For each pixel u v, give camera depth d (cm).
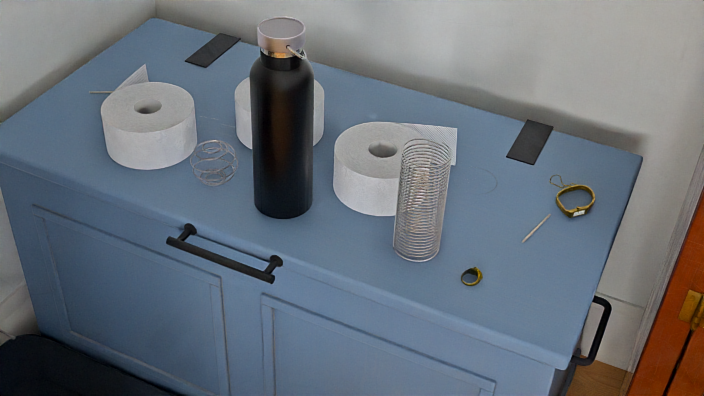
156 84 119.5
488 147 121.3
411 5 133.0
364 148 109.9
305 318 109.0
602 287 147.6
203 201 109.8
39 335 150.5
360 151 109.4
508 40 129.2
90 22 140.6
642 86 124.0
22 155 115.7
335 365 112.6
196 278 115.0
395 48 138.7
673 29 117.3
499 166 118.0
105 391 140.2
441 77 138.0
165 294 120.3
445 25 132.4
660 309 96.8
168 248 114.0
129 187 111.4
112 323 130.8
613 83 125.7
